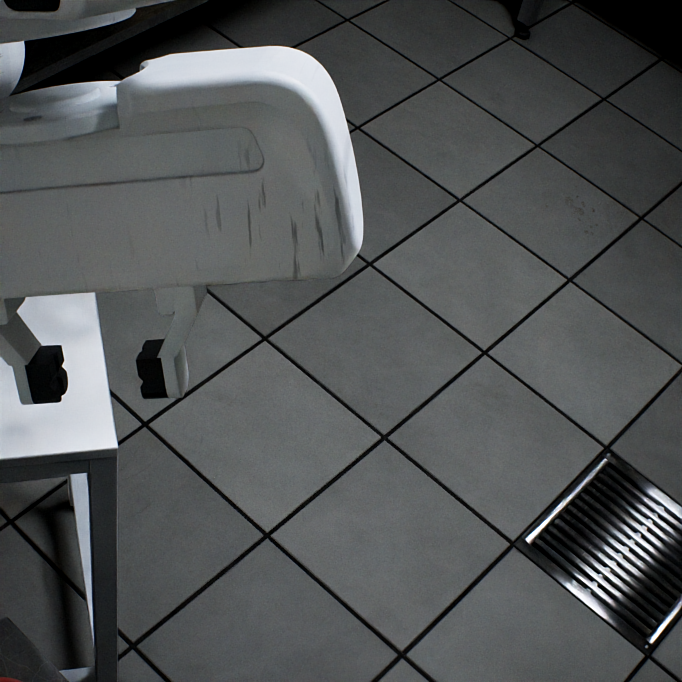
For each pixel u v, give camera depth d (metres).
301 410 2.132
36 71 2.255
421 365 2.238
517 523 2.046
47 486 1.957
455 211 2.520
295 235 0.390
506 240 2.487
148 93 0.363
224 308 2.257
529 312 2.368
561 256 2.482
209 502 1.985
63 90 0.399
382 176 2.557
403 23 2.939
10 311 0.423
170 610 1.849
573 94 2.856
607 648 1.912
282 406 2.132
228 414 2.104
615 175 2.681
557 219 2.554
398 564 1.961
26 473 1.172
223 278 0.400
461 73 2.838
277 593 1.896
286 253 0.393
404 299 2.338
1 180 0.393
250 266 0.396
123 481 1.986
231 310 2.259
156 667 1.786
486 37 2.954
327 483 2.045
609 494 2.112
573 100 2.840
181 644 1.815
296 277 0.398
